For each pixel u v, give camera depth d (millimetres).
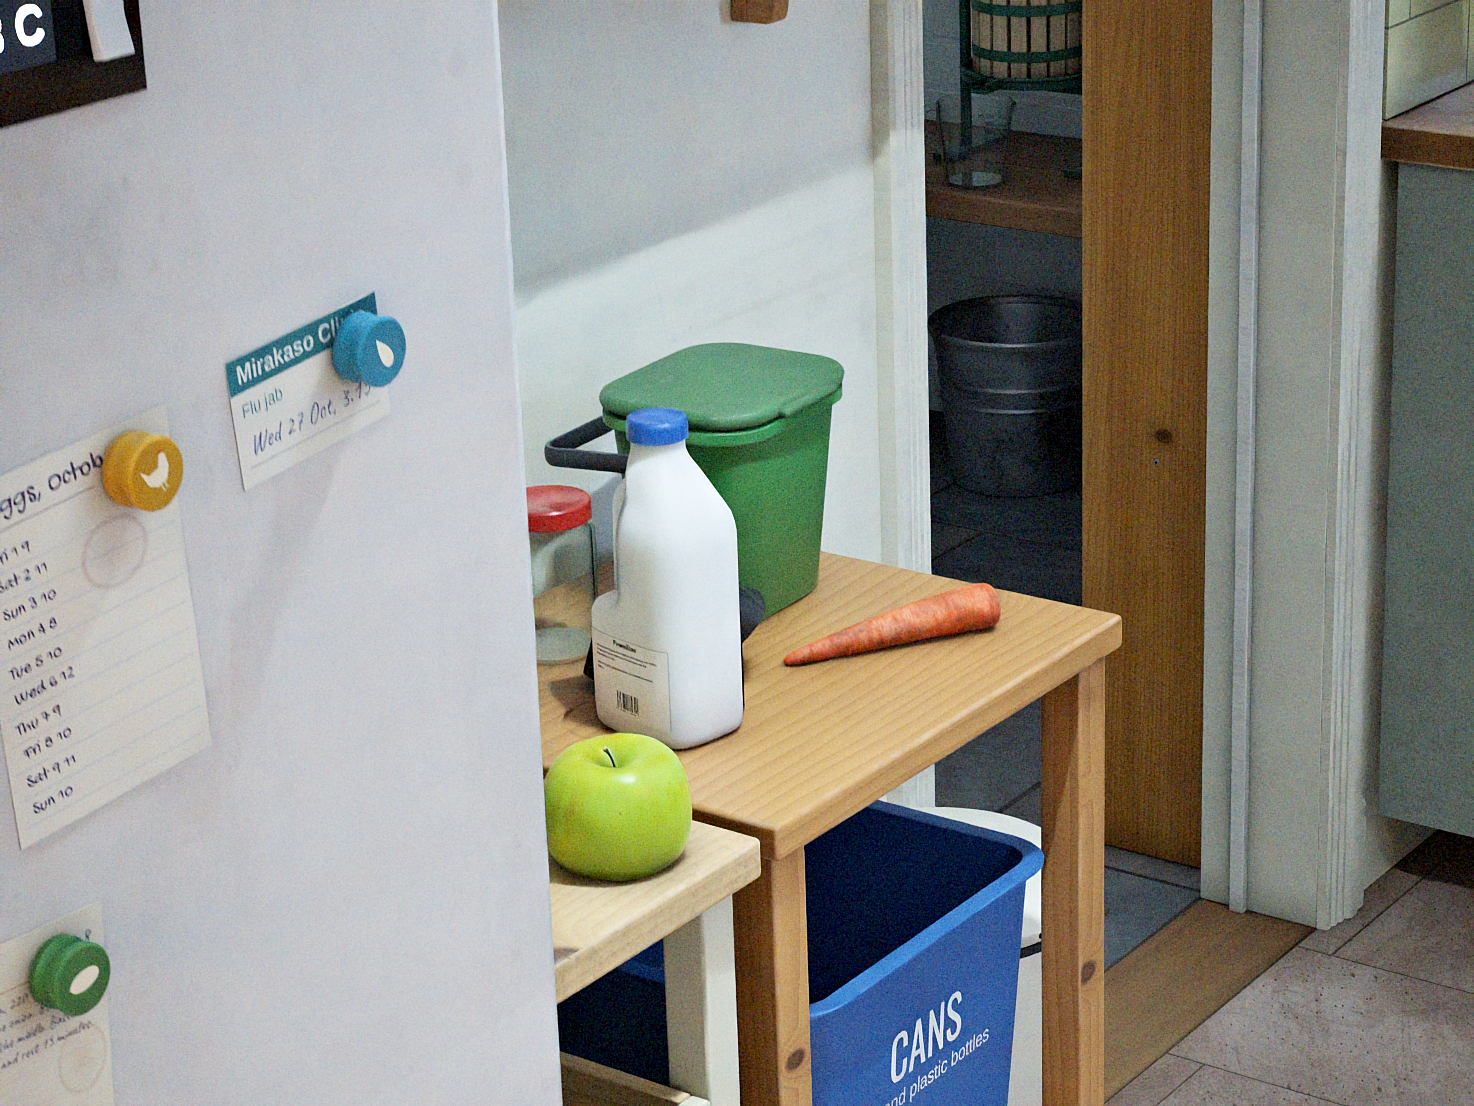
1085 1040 2599
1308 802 3868
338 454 1426
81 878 1348
